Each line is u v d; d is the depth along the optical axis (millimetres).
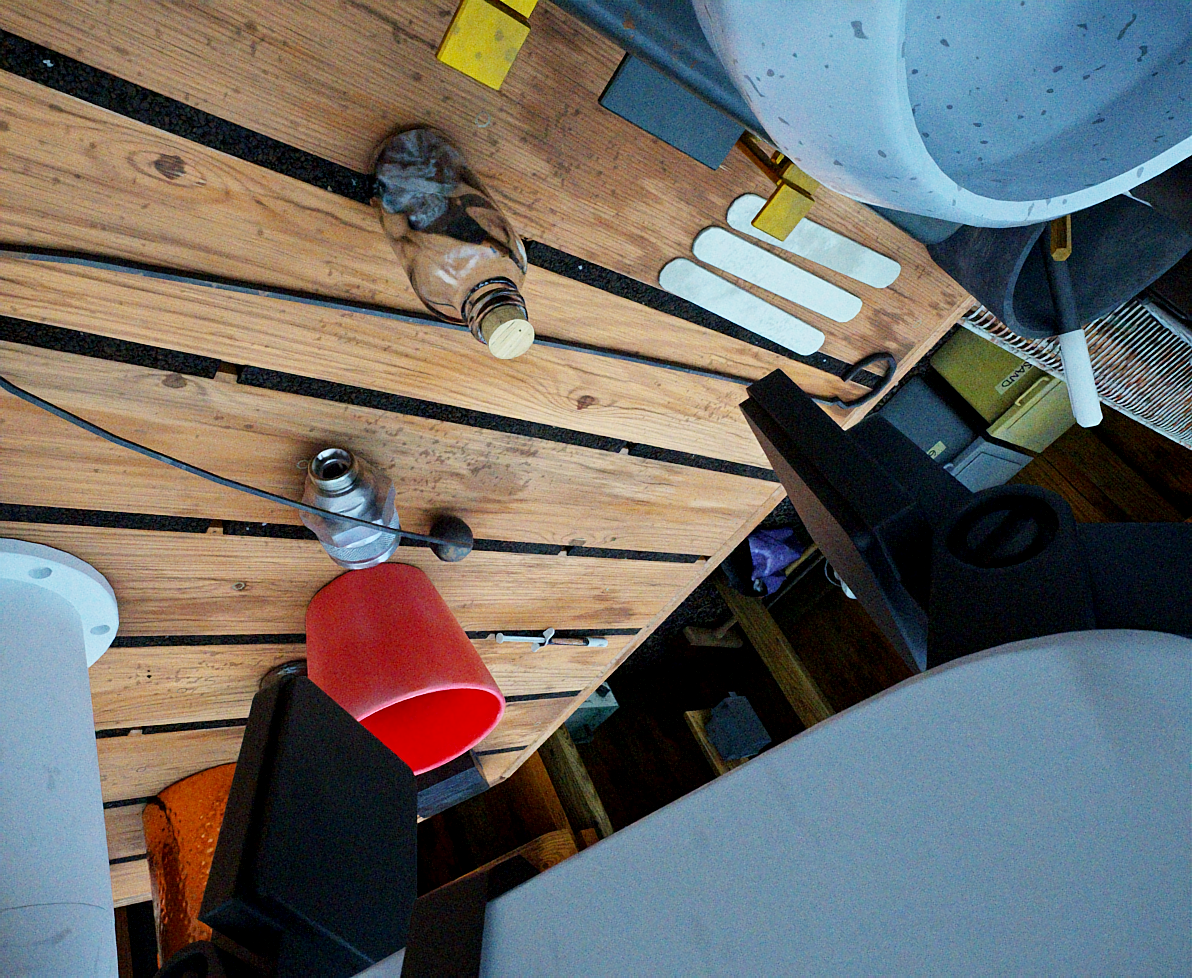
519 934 54
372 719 506
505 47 176
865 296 492
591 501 535
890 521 81
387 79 284
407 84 288
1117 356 742
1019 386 2015
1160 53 155
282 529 433
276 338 344
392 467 433
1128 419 2275
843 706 2821
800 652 2960
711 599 2781
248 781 108
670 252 400
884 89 104
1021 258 394
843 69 104
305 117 283
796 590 2943
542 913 55
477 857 2073
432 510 473
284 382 363
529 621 621
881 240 459
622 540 589
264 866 97
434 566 515
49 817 314
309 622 479
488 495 485
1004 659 51
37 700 340
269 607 477
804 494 101
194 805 570
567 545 573
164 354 328
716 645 2913
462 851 2107
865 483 86
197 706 523
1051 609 67
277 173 293
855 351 532
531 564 561
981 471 2172
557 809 1779
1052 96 161
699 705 3111
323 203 308
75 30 239
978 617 70
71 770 335
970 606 72
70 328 304
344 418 393
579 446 487
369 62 278
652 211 376
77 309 300
